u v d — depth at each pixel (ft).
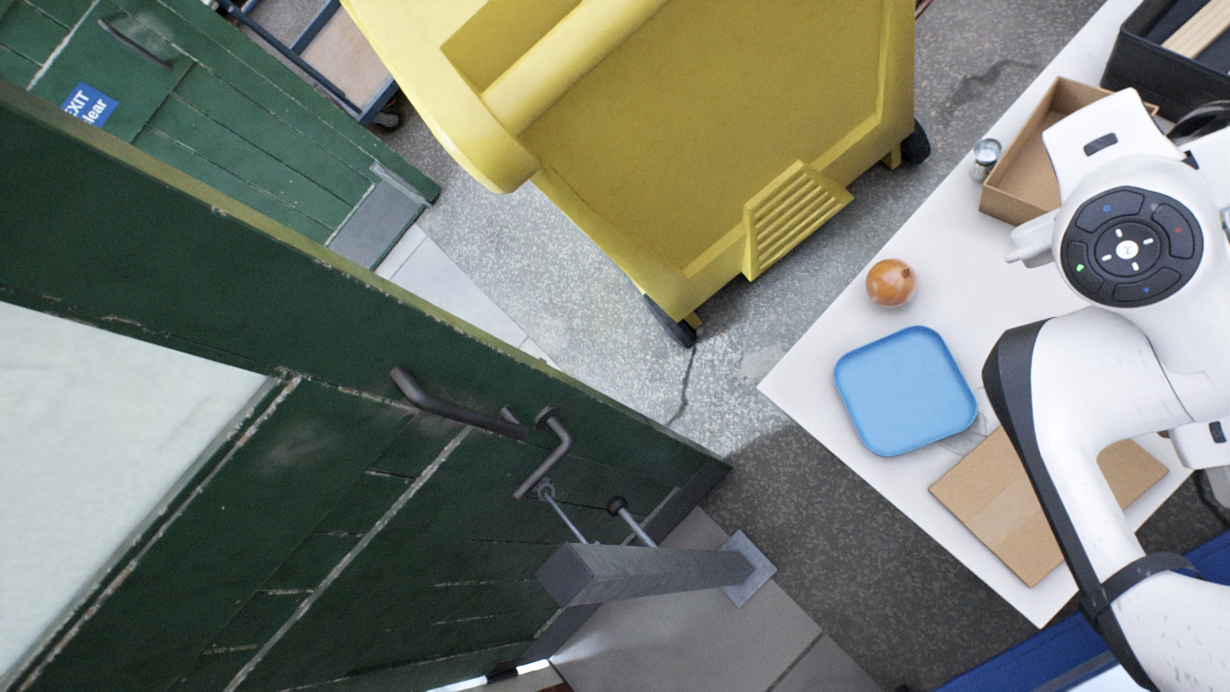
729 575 5.383
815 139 5.206
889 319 3.792
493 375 2.900
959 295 3.693
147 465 2.127
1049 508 1.535
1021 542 3.277
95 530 2.160
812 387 3.851
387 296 2.228
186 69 5.846
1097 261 1.403
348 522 2.971
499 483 3.562
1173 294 1.348
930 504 3.496
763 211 5.444
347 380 2.358
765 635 5.908
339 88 8.631
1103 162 1.735
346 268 2.103
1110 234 1.384
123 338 1.812
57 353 1.725
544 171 3.783
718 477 6.187
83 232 1.523
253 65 6.143
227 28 5.832
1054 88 3.556
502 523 3.979
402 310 2.311
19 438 1.805
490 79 3.224
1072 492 1.511
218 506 2.349
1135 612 1.323
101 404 1.894
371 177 7.696
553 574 3.122
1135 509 3.188
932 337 3.675
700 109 4.213
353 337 2.247
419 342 2.469
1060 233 1.458
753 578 6.030
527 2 3.025
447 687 6.827
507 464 3.485
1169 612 1.274
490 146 2.886
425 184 8.204
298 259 1.923
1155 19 3.593
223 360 1.996
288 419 2.297
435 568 3.719
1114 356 1.534
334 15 9.180
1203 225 1.308
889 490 3.580
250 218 1.810
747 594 6.015
